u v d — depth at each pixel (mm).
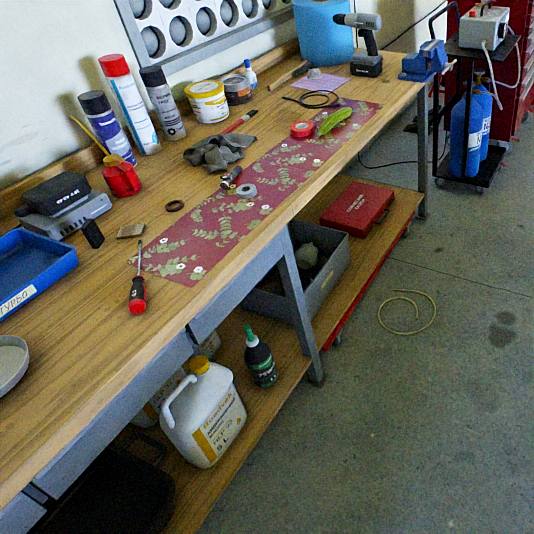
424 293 2068
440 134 3252
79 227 1124
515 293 2066
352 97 1706
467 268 2197
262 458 1521
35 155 1229
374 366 1786
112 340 861
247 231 1103
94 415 783
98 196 1149
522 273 2163
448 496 1419
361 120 1553
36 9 1153
